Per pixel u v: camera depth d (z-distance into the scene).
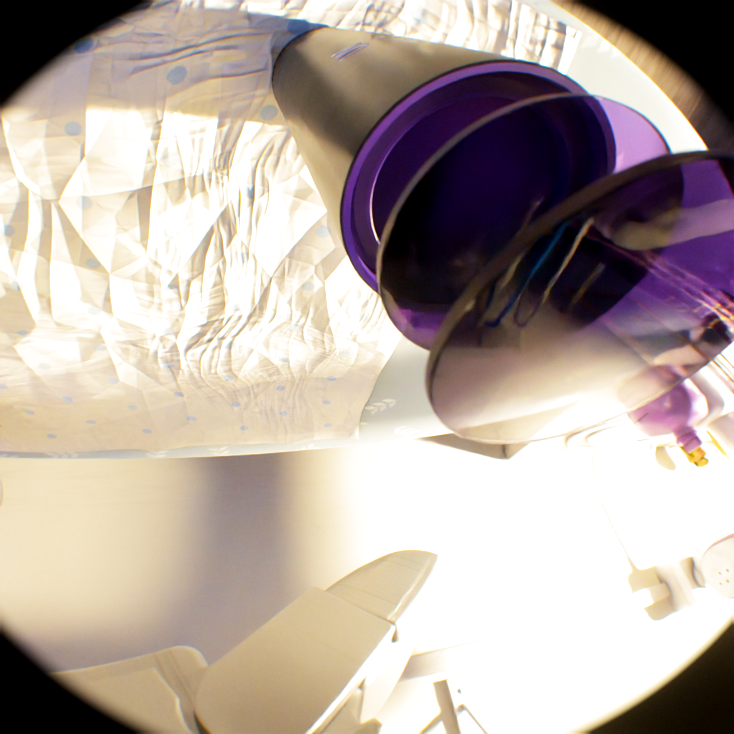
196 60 0.114
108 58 0.105
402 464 0.540
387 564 0.070
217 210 0.160
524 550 0.492
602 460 0.643
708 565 0.351
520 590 0.453
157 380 0.239
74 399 0.236
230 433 0.305
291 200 0.163
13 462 0.403
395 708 0.337
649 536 0.554
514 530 0.510
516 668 0.386
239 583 0.387
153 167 0.140
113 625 0.328
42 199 0.140
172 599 0.359
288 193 0.160
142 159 0.137
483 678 0.373
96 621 0.326
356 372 0.267
